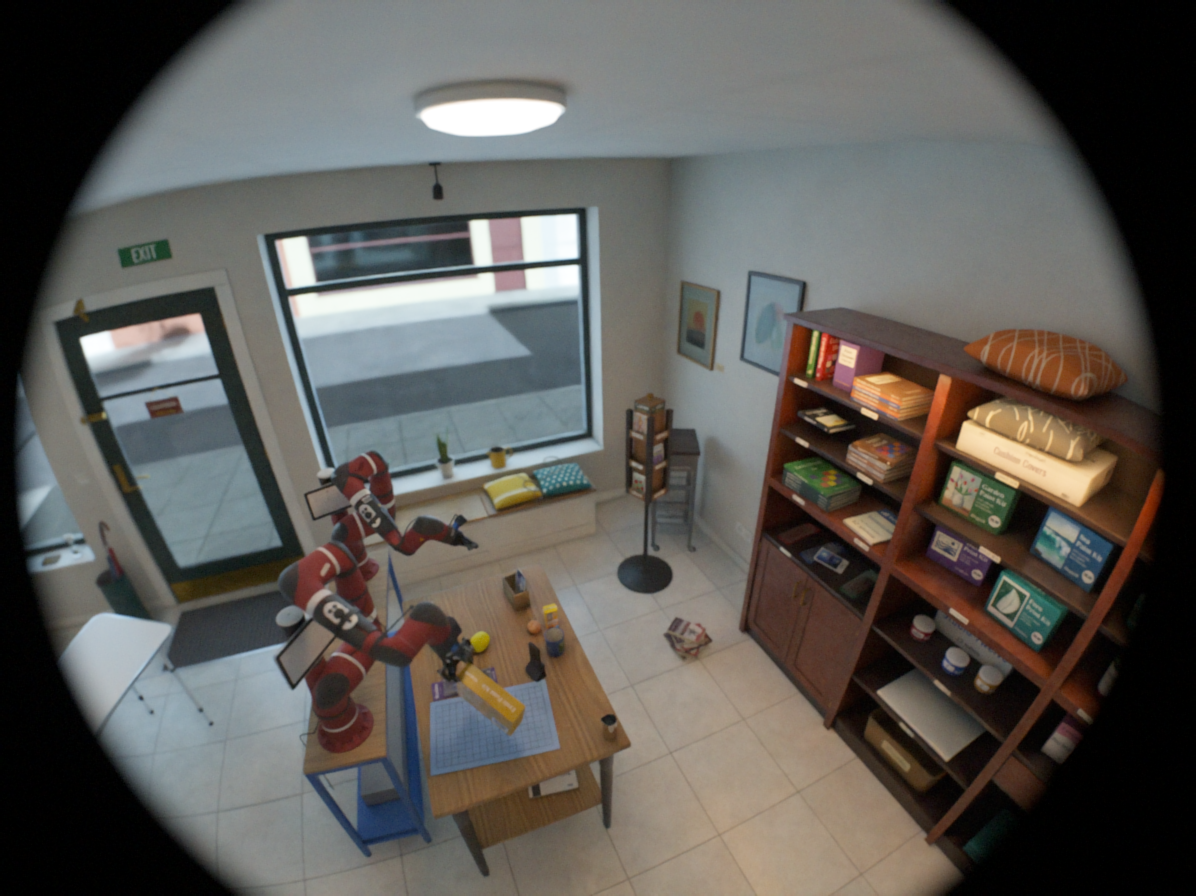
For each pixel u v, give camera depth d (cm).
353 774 228.1
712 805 213.4
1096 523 117.9
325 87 80.3
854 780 217.5
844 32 58.7
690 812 211.2
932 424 162.0
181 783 213.1
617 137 194.9
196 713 252.5
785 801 212.2
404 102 101.9
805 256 243.8
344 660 157.7
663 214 348.2
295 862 187.4
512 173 299.9
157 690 263.5
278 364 294.7
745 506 337.2
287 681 142.0
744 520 341.5
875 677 218.8
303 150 161.4
